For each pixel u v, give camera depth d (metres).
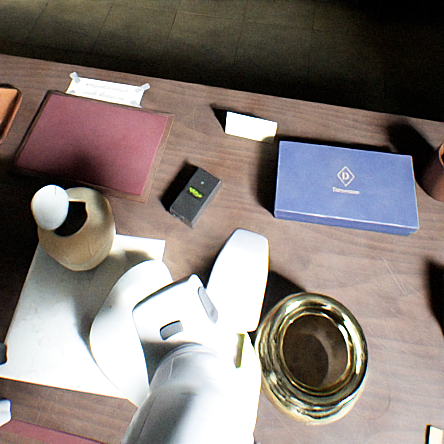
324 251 0.757
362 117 0.906
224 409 0.324
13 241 0.779
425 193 0.811
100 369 0.666
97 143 0.872
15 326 0.702
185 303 0.402
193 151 0.871
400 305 0.706
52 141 0.876
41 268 0.752
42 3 2.429
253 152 0.867
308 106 0.924
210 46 2.227
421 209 0.794
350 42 2.220
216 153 0.868
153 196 0.821
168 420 0.302
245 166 0.851
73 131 0.888
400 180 0.779
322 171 0.792
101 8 2.396
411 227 0.732
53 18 2.362
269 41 2.236
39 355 0.678
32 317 0.709
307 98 2.036
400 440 0.608
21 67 1.001
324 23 2.296
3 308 0.718
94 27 2.318
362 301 0.711
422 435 0.610
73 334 0.694
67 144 0.872
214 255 0.758
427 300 0.709
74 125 0.896
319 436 0.613
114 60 2.190
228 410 0.326
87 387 0.654
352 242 0.764
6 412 0.630
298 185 0.778
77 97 0.941
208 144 0.879
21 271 0.750
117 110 0.914
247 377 0.373
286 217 0.781
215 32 2.279
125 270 0.747
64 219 0.692
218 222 0.790
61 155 0.859
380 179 0.781
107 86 0.964
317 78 2.099
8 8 2.414
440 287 0.719
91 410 0.638
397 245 0.759
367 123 0.897
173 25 2.313
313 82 2.087
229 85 2.089
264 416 0.629
